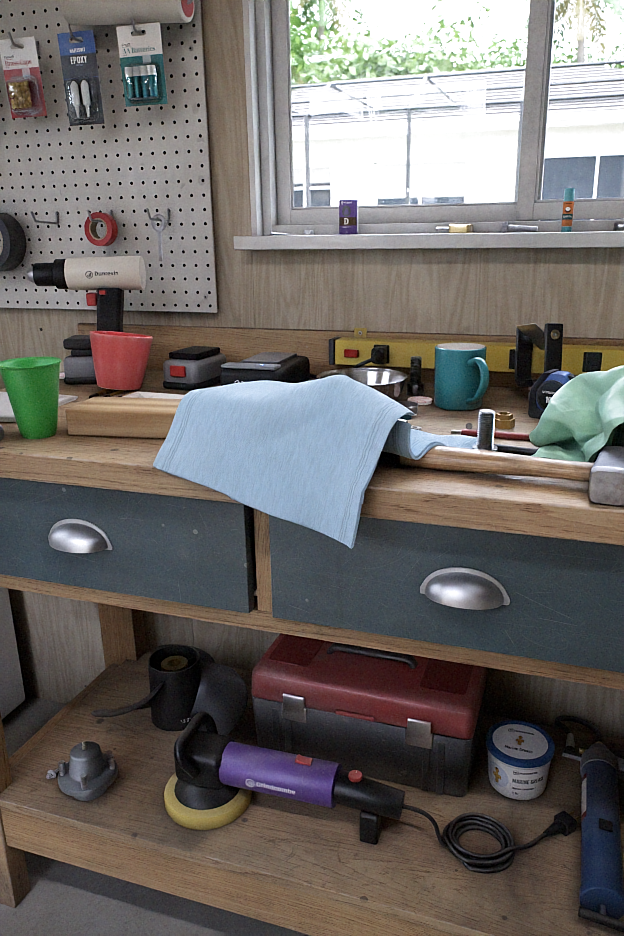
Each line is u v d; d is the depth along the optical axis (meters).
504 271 1.291
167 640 1.780
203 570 0.984
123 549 1.017
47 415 1.040
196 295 1.465
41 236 1.537
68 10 1.298
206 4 1.319
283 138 1.402
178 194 1.415
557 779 1.315
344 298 1.396
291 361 1.329
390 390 1.182
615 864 1.075
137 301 1.510
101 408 1.053
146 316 1.541
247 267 1.439
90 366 1.398
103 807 1.268
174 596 1.013
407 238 1.288
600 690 1.463
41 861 1.470
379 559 0.896
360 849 1.174
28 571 1.086
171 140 1.388
